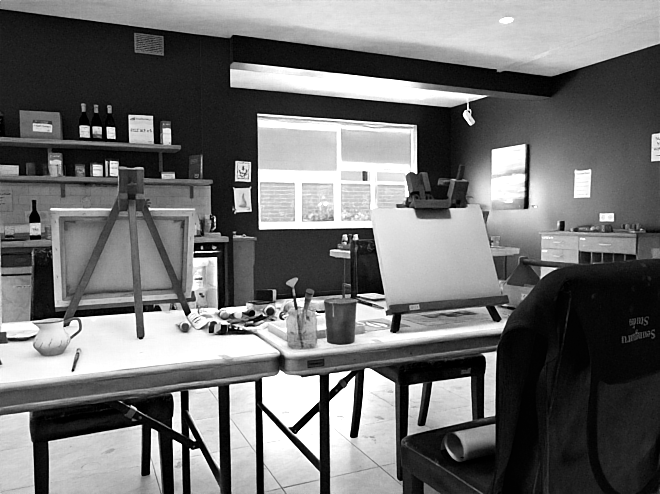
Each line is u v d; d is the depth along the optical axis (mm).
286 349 1364
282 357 1359
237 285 5853
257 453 2007
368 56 5382
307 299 1342
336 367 1371
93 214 1580
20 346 1401
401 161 7945
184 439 1607
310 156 7360
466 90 6005
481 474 1241
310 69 5139
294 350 1353
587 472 1127
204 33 4796
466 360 2278
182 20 4477
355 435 2631
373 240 2615
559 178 6313
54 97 4383
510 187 6986
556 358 1016
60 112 4405
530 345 1078
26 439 2654
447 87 5859
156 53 4677
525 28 4732
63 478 2251
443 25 4642
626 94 5507
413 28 4710
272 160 7145
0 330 1202
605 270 1043
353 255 2574
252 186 6936
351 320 1413
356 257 2563
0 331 1201
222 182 4966
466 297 1646
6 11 4220
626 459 1184
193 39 4805
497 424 1042
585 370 1050
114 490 2148
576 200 6104
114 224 1632
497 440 1048
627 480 1207
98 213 1585
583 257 5627
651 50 5253
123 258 1681
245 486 2172
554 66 5943
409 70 5581
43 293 2017
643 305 1080
